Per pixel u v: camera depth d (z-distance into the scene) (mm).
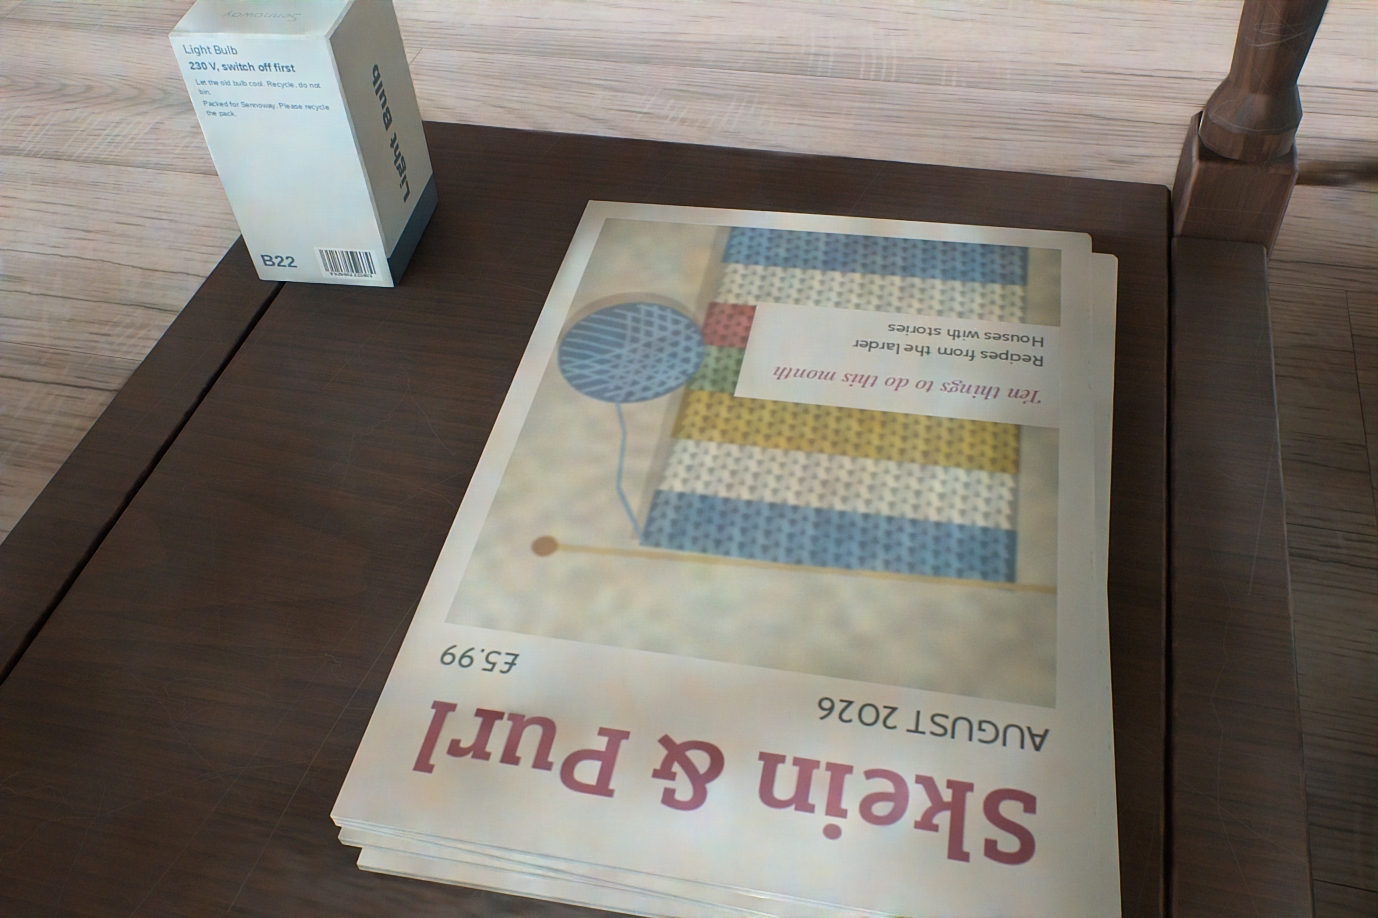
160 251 874
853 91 944
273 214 546
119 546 474
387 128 539
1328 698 576
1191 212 544
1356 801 543
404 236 568
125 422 520
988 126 901
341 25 489
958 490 441
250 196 540
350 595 450
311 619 444
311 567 460
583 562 432
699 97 955
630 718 389
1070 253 522
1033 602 407
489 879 371
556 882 368
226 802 398
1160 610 421
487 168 624
